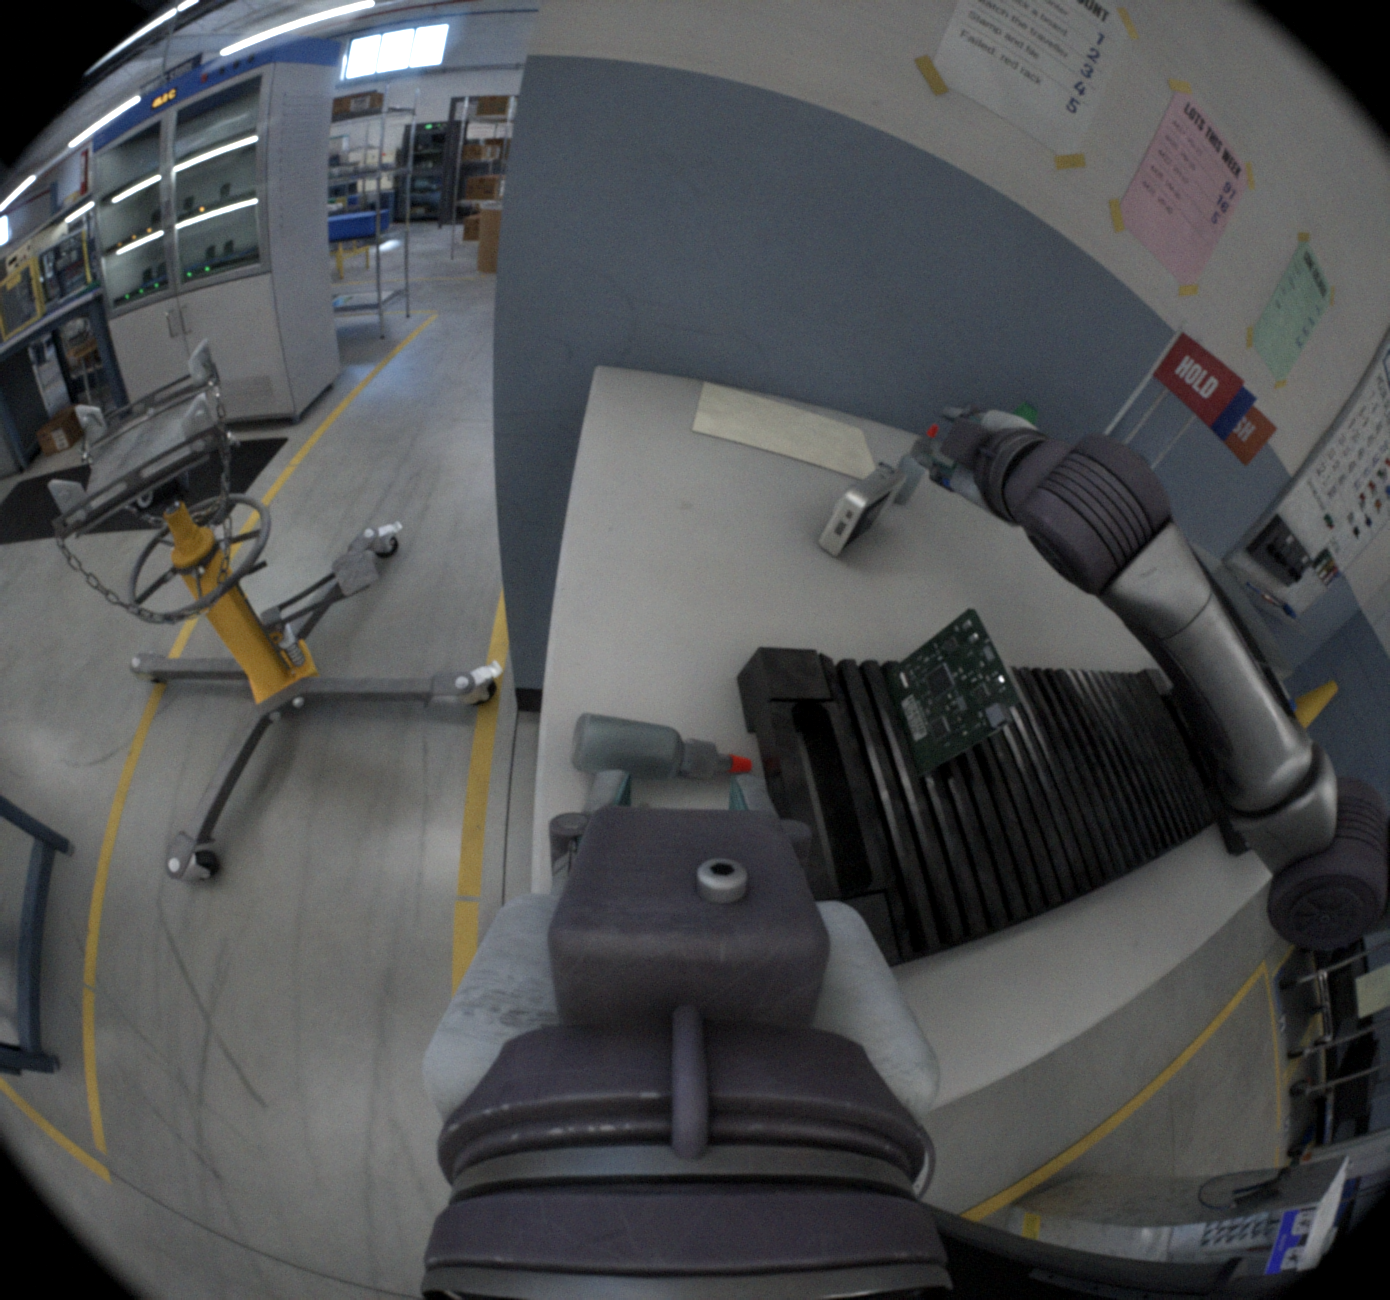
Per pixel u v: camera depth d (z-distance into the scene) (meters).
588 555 0.330
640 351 0.535
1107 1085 0.845
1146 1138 0.715
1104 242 0.381
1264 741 0.168
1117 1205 0.427
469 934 0.848
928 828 0.238
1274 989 1.080
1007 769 0.275
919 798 0.247
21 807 0.460
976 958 0.227
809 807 0.224
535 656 1.009
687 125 0.316
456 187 2.974
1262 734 0.168
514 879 0.942
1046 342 0.523
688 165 0.354
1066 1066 0.884
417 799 0.977
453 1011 0.054
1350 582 1.071
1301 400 0.489
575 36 0.213
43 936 0.348
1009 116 0.272
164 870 0.651
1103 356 0.527
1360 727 1.278
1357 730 1.298
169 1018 0.474
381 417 1.750
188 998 0.527
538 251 0.414
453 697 1.143
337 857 0.845
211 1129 0.372
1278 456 0.624
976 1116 0.793
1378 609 1.161
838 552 0.392
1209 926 0.267
